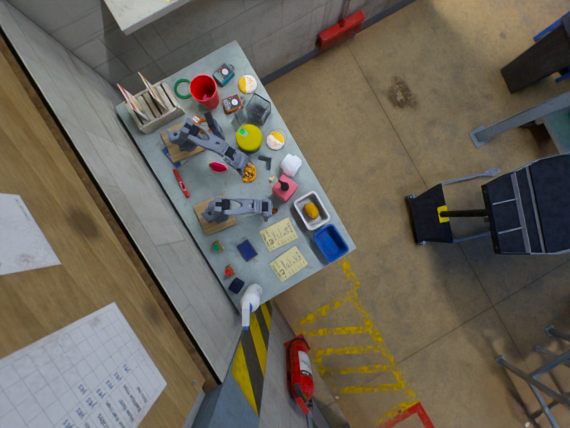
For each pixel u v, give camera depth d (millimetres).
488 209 1170
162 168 980
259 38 1369
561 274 1964
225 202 739
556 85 1927
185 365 549
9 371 277
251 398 748
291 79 1843
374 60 1865
